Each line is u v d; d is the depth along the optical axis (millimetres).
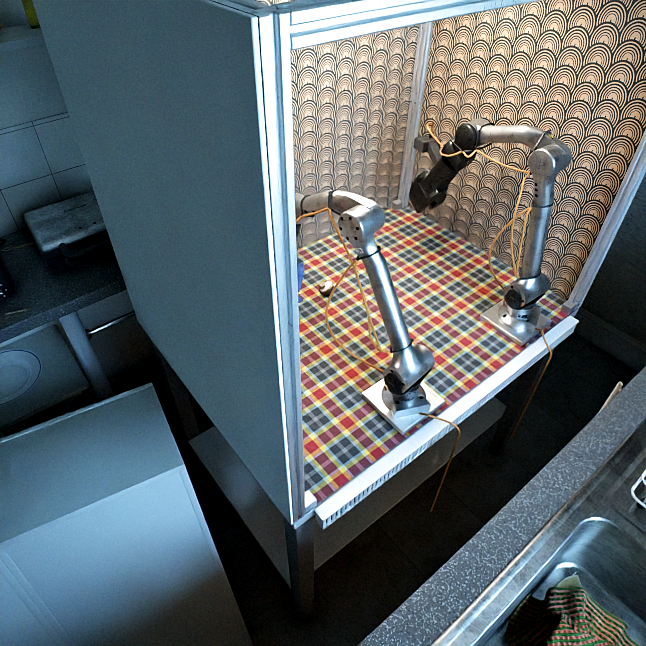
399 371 1067
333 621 1552
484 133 1203
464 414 1200
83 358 1448
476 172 1532
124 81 642
